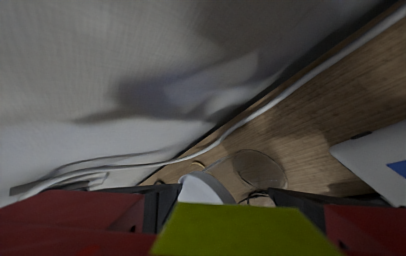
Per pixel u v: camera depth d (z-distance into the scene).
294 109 0.126
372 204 0.057
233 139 0.179
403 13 0.077
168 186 0.089
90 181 0.185
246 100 0.168
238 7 0.059
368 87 0.093
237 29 0.069
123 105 0.087
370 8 0.097
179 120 0.143
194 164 0.246
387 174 0.081
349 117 0.101
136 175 0.356
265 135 0.148
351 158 0.091
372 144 0.084
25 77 0.051
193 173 0.104
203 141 0.223
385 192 0.082
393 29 0.084
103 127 0.100
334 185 0.110
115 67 0.061
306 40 0.101
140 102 0.091
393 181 0.079
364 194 0.094
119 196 0.053
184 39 0.062
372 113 0.093
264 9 0.064
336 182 0.109
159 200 0.068
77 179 0.157
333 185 0.111
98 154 0.140
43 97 0.061
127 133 0.123
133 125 0.115
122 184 0.404
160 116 0.119
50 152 0.102
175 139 0.200
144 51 0.060
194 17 0.055
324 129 0.112
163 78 0.079
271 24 0.074
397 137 0.077
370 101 0.093
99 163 0.165
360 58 0.095
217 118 0.188
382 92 0.089
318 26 0.092
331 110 0.108
